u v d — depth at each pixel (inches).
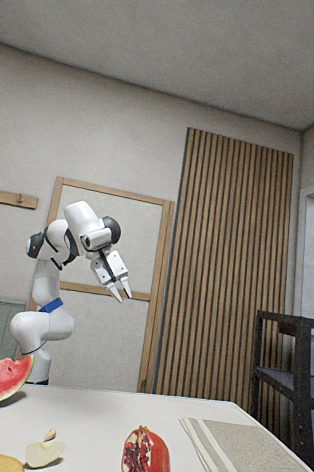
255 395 77.76
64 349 75.29
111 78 91.21
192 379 81.96
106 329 78.16
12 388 30.26
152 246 84.24
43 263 49.59
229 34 71.40
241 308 88.14
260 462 26.06
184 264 86.96
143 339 79.79
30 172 81.75
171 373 81.42
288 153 100.74
